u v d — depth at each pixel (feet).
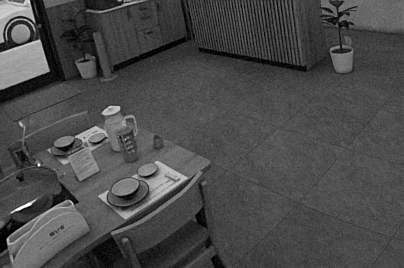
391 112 9.743
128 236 3.505
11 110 12.275
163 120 10.842
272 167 8.167
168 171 4.760
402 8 15.063
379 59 13.203
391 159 7.909
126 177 4.761
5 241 3.695
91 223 3.826
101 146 5.582
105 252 4.346
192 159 5.041
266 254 5.815
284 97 11.273
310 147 8.707
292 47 12.848
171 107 11.591
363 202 6.785
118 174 4.836
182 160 5.043
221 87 12.548
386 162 7.836
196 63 15.111
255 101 11.260
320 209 6.764
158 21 16.811
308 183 7.522
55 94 13.571
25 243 3.203
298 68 13.076
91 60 14.787
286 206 6.955
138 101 12.307
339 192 7.148
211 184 7.839
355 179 7.453
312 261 5.543
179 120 10.727
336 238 5.999
